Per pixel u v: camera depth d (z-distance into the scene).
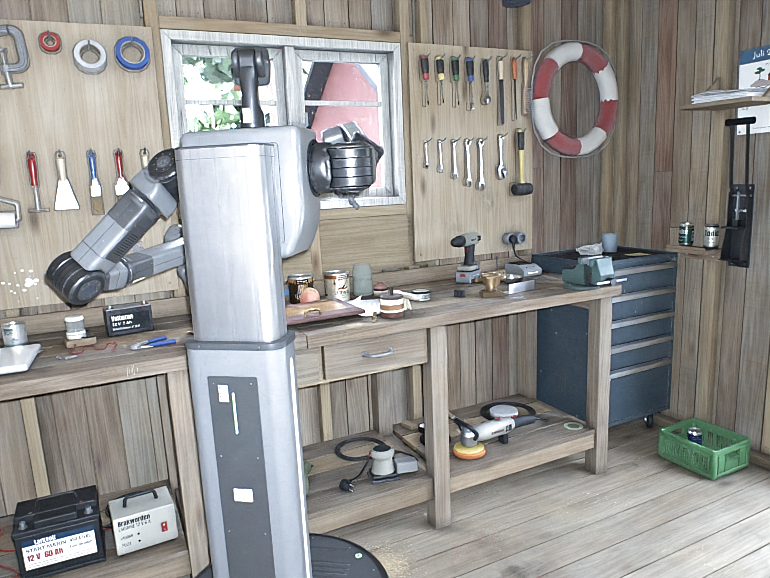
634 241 3.236
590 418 2.681
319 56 2.487
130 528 1.872
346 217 2.592
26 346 1.848
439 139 2.722
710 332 2.838
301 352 1.970
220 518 1.397
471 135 2.795
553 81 3.037
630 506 2.429
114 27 2.077
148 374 1.725
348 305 2.182
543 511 2.425
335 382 2.743
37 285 2.092
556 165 3.128
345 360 2.047
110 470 2.357
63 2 2.049
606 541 2.208
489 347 3.111
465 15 2.757
